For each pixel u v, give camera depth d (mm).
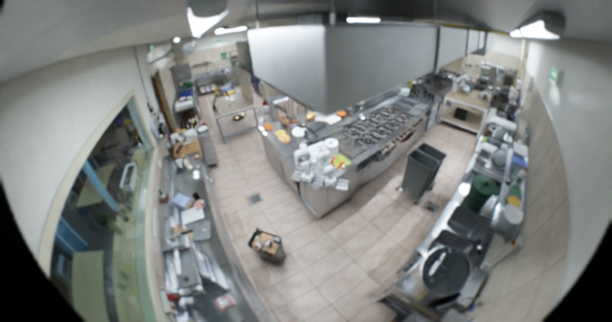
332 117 3907
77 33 282
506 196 932
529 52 2398
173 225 1474
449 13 1466
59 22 137
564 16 227
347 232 2304
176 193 1981
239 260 1739
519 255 379
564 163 399
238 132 4731
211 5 460
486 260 761
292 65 590
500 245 720
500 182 1598
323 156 2102
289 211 2732
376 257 1854
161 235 1246
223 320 654
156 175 1976
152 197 1559
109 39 723
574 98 445
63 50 338
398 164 3560
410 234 2080
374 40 534
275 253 1656
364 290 1429
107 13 289
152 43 3571
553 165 539
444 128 4540
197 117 4985
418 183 2468
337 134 3301
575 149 321
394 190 2946
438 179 2967
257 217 2602
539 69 1509
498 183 1634
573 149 344
